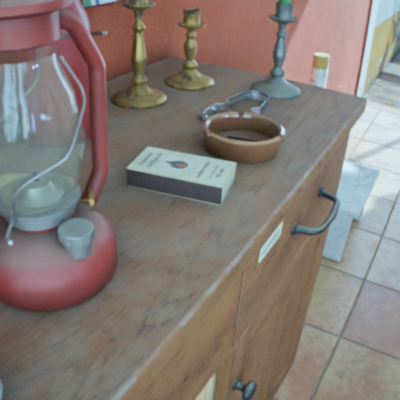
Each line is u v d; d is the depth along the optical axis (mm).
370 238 1904
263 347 795
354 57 2861
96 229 389
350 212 1617
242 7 1279
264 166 596
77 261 363
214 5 1141
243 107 773
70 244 351
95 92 383
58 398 298
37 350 333
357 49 2880
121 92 778
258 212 505
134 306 379
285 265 722
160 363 348
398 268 1738
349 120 752
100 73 375
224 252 444
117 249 442
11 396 295
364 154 2596
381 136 2835
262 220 492
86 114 616
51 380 310
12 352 329
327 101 822
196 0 1061
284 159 615
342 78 2707
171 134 668
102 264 378
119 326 359
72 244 350
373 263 1763
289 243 696
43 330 350
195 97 805
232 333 574
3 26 273
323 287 1642
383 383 1277
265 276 628
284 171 587
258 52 1477
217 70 951
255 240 467
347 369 1326
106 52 852
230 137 646
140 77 757
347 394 1248
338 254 1752
